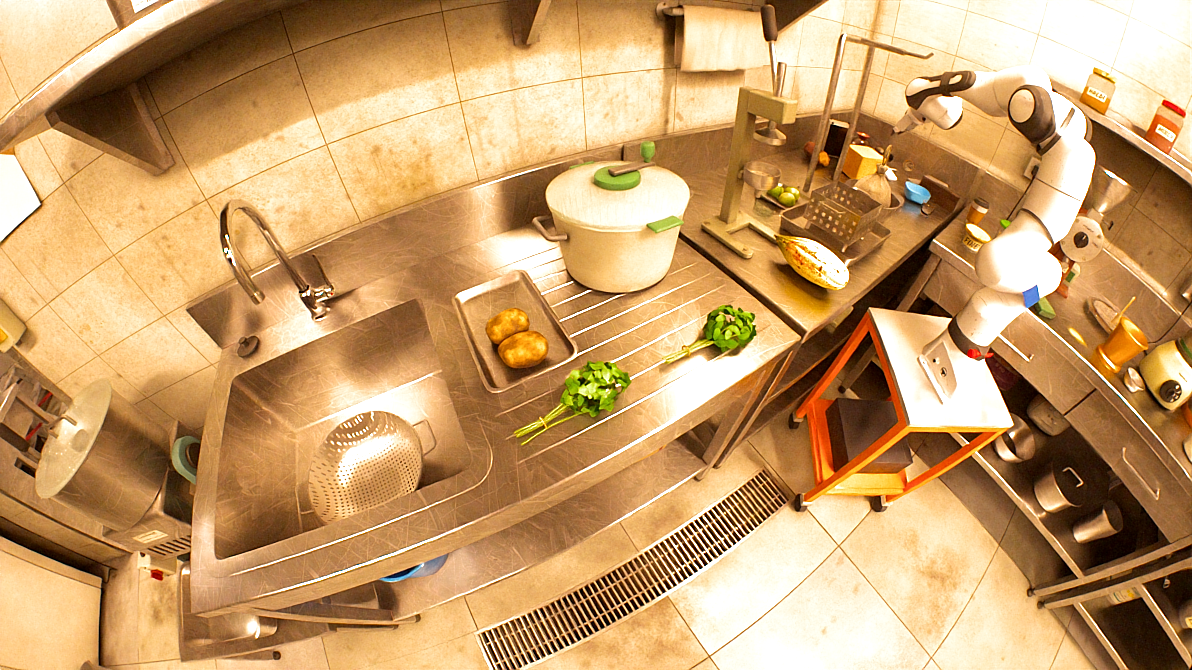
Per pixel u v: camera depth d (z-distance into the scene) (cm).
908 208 97.6
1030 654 40.6
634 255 65.1
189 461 50.5
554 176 90.2
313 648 75.3
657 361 61.5
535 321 69.6
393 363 84.6
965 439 88.1
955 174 107.0
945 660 55.5
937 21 84.7
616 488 105.2
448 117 70.8
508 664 80.1
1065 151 30.1
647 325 67.5
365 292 79.6
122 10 16.3
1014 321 66.1
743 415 84.4
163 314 56.3
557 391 58.4
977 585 69.6
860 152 105.4
